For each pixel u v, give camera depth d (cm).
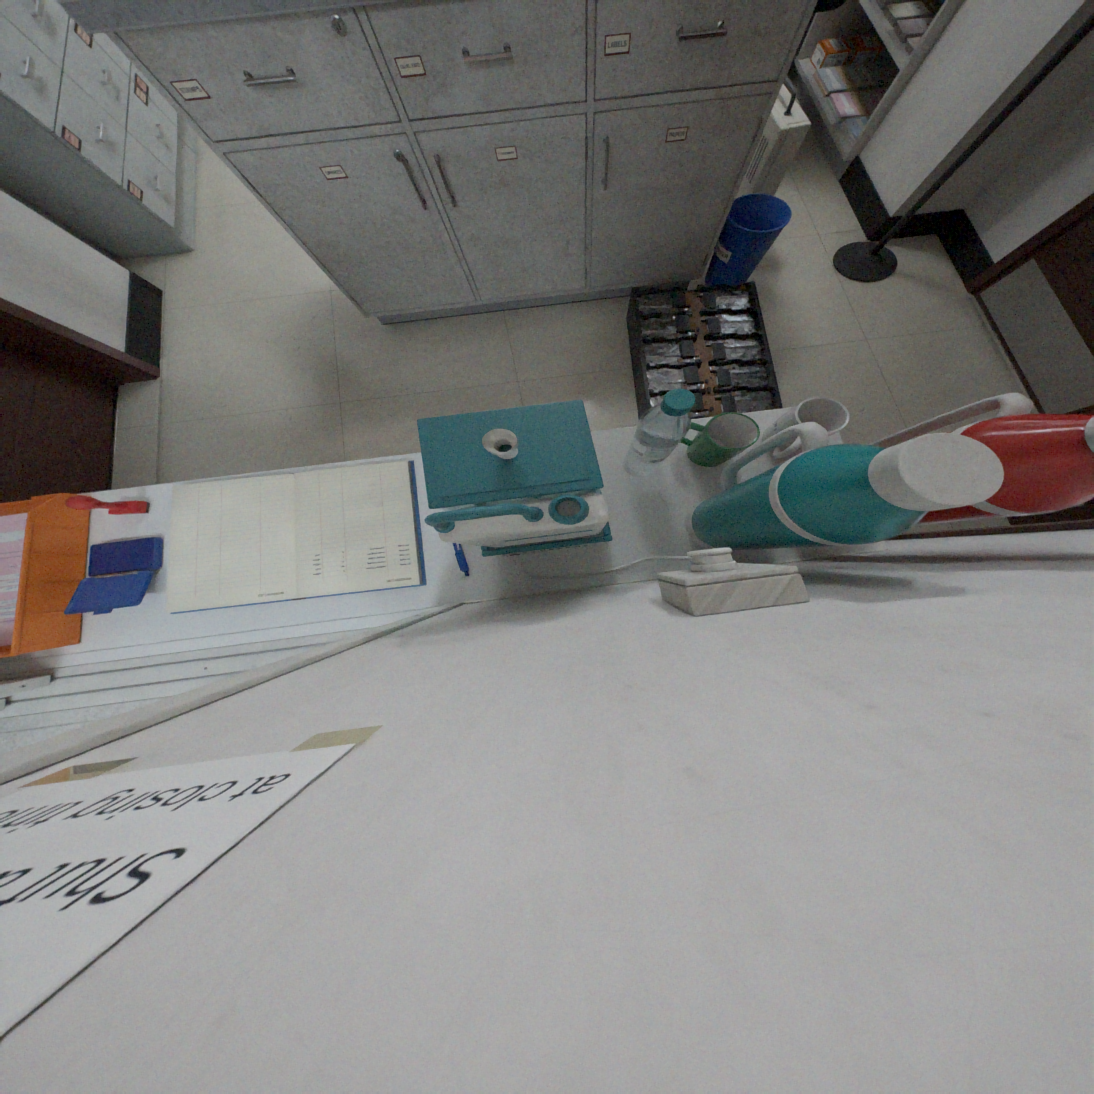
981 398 128.7
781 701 9.2
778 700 9.3
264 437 129.2
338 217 93.7
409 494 51.7
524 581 49.9
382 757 8.9
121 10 56.5
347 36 63.1
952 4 102.5
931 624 14.1
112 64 128.5
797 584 21.4
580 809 6.2
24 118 103.1
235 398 132.8
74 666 48.3
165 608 49.8
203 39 61.4
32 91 103.8
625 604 29.8
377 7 60.3
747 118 83.1
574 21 64.7
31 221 109.5
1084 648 10.1
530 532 28.1
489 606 42.0
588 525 28.2
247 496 51.9
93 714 47.0
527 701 11.4
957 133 109.8
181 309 141.6
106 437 127.8
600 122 80.3
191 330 139.4
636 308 121.2
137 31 59.7
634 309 120.7
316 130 75.8
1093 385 112.5
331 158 80.7
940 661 10.5
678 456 53.6
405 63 67.3
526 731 9.4
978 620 13.8
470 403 131.0
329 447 128.1
